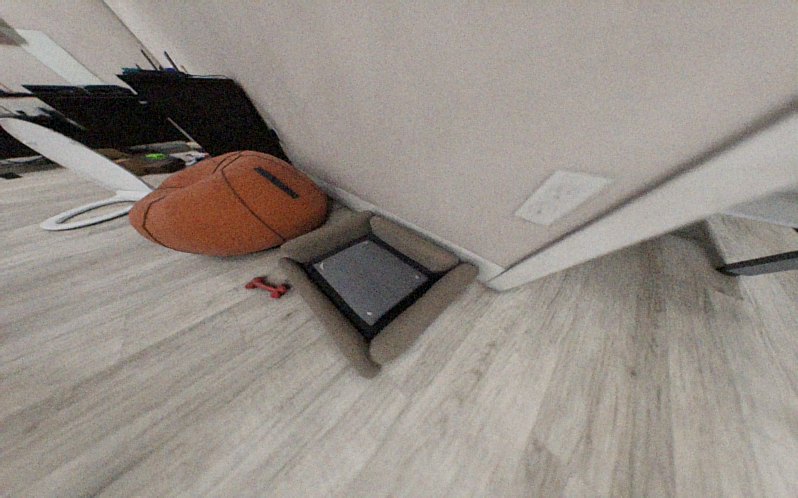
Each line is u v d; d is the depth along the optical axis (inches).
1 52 51.51
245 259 24.91
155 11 31.51
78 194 42.18
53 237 29.10
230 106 30.20
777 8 4.13
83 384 14.09
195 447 11.52
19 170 56.68
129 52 63.07
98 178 37.40
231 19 18.37
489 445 11.52
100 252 26.20
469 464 10.93
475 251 18.72
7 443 11.69
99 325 17.75
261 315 18.48
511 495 10.07
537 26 6.46
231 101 29.87
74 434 11.99
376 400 13.26
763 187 5.60
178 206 17.43
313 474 10.67
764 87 4.78
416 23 8.68
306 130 25.05
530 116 8.32
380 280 18.92
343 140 20.50
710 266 23.47
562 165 8.81
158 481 10.50
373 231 26.53
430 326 17.51
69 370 14.82
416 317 13.23
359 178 24.66
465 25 7.64
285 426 12.23
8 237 29.16
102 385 14.03
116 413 12.78
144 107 61.59
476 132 10.38
